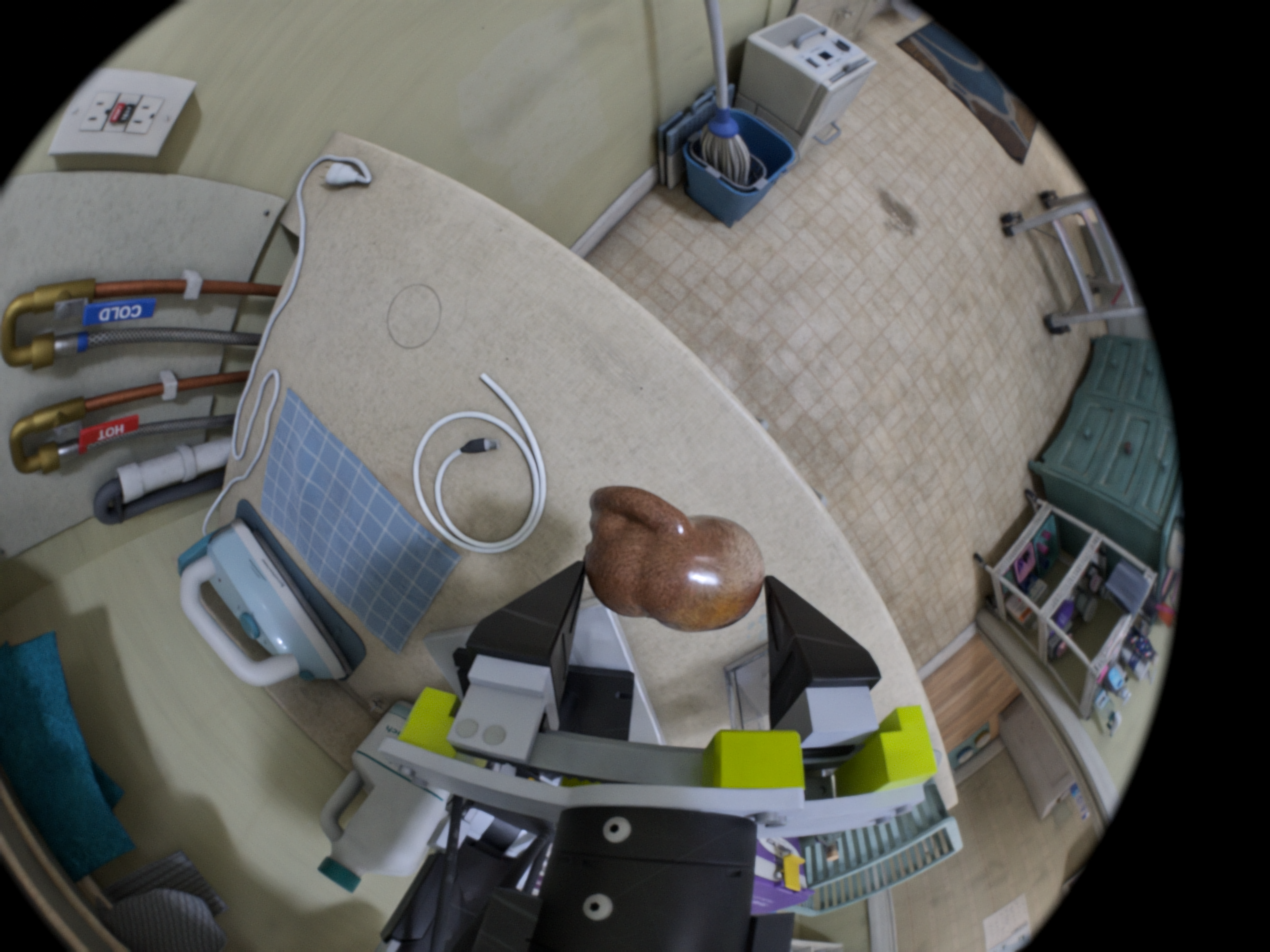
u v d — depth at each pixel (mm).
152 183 101
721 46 212
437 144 331
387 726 408
